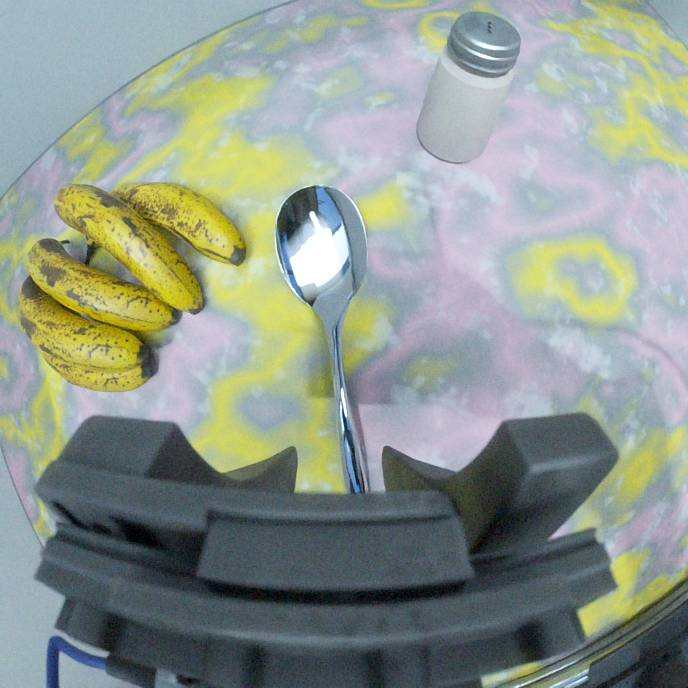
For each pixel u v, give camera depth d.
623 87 0.194
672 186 0.192
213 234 0.200
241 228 0.231
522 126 0.209
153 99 0.241
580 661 0.189
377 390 0.223
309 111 0.226
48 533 0.263
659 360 0.198
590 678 0.166
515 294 0.212
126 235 0.178
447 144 0.192
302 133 0.226
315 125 0.225
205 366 0.235
